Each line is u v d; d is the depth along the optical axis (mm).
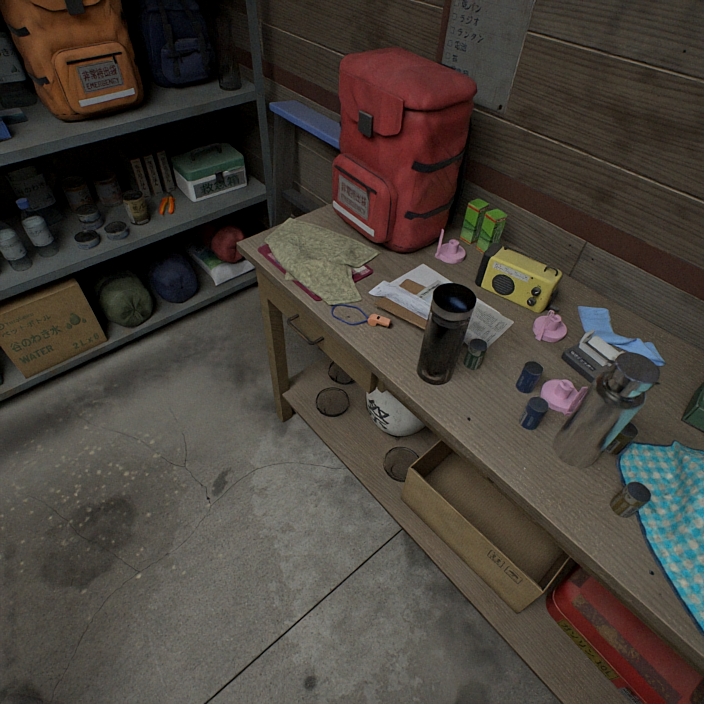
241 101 1660
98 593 1374
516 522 1363
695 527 695
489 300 1088
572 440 767
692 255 930
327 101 1556
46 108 1461
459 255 1180
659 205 934
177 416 1796
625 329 1034
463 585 1249
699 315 973
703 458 758
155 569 1422
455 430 845
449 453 1494
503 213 1140
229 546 1474
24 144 1342
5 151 1310
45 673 1241
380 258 1186
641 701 1029
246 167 2230
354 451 1513
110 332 1949
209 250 2214
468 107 972
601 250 1071
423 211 1091
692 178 869
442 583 1417
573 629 1122
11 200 1789
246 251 1192
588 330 1023
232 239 2066
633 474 790
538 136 1059
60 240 1704
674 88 828
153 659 1268
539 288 1015
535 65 992
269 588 1395
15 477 1611
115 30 1364
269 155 1865
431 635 1323
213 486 1608
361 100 1004
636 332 1028
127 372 1935
